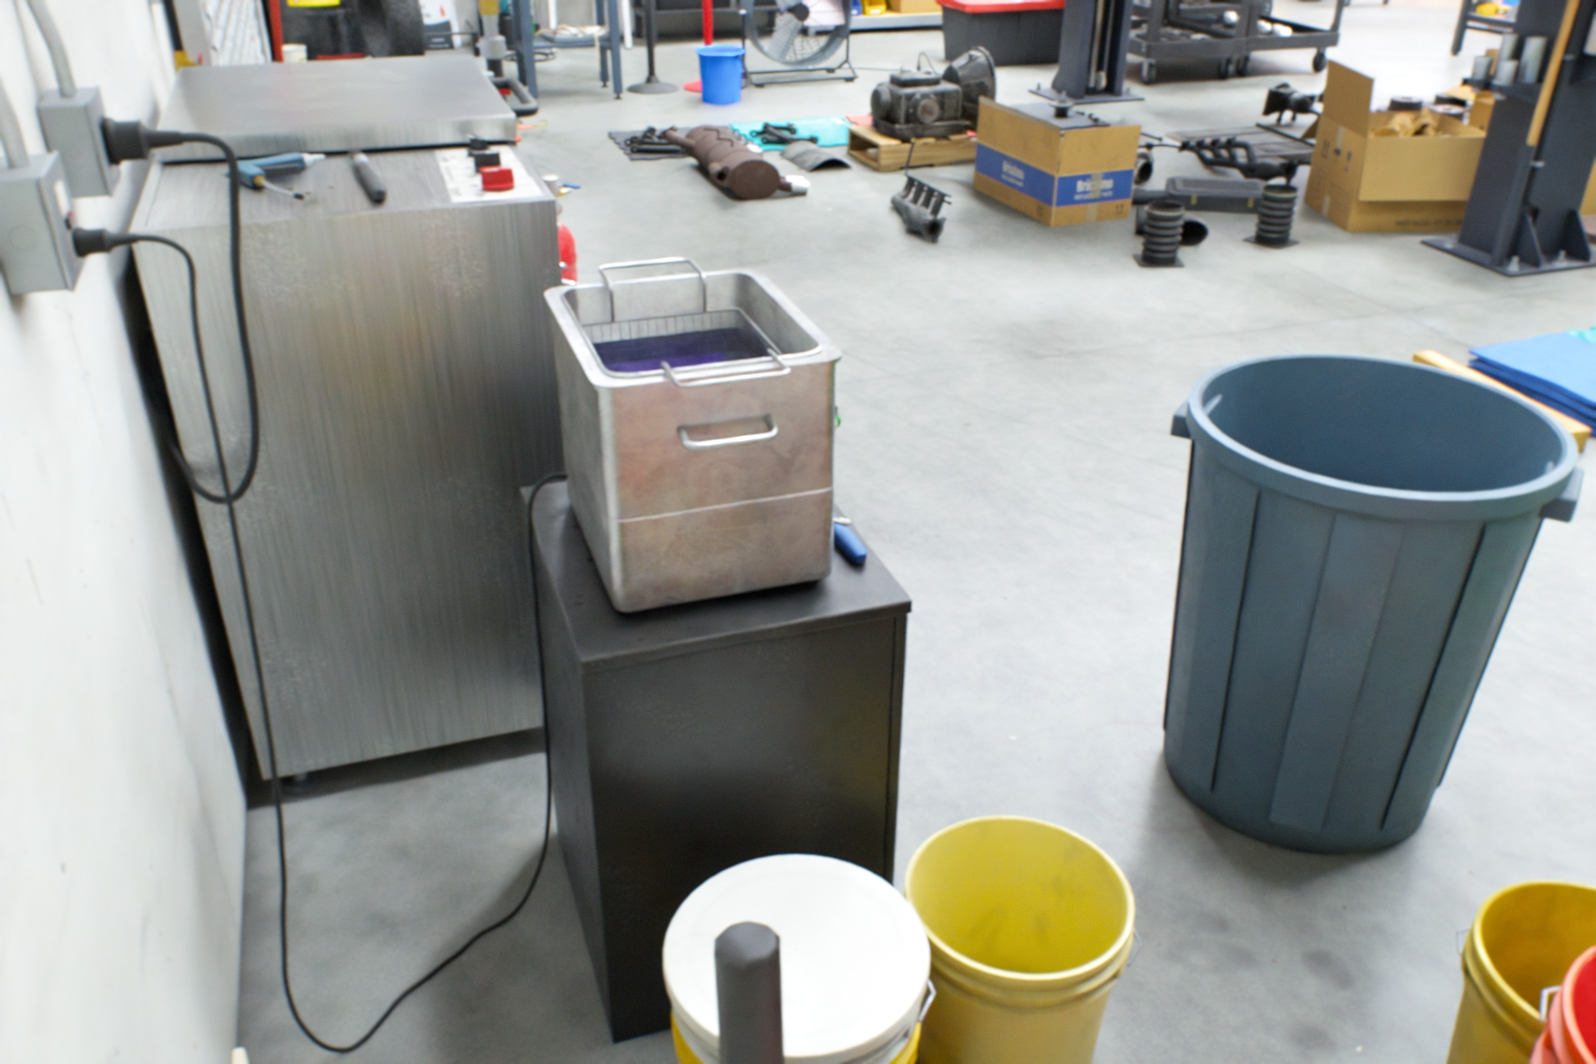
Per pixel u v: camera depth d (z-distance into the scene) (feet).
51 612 3.901
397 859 6.805
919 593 9.114
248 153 6.726
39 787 3.514
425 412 6.397
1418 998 6.048
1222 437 6.191
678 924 4.898
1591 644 8.600
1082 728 7.790
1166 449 11.168
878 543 9.728
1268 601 6.271
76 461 4.517
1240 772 6.805
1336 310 14.248
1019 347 13.256
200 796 5.834
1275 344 13.349
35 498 3.928
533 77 23.522
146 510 5.631
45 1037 3.249
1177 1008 5.986
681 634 4.951
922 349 13.198
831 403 4.874
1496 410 6.713
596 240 16.433
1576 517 10.128
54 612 3.933
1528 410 6.517
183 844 5.282
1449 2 36.068
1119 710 7.946
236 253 5.380
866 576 5.329
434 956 6.236
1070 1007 5.087
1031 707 7.968
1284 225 16.204
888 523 10.000
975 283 15.021
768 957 1.940
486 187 6.200
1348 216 16.793
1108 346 13.288
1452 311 14.225
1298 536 6.019
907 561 9.499
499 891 6.607
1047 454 11.074
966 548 9.668
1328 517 5.892
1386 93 24.870
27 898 3.276
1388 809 6.703
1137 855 6.852
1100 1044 5.810
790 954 4.788
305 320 6.016
